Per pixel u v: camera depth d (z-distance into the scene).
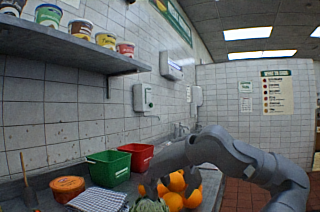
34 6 0.532
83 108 0.844
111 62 0.763
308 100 2.155
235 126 2.785
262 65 2.548
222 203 1.823
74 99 0.790
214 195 0.582
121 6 1.127
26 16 0.507
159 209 0.340
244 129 2.709
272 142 2.466
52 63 0.666
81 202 0.421
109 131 1.025
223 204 1.795
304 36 2.970
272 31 3.111
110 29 1.032
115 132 1.077
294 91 2.283
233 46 4.348
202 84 3.066
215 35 3.696
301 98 2.221
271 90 2.482
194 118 2.936
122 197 0.472
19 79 0.519
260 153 0.225
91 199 0.449
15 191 0.441
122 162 0.724
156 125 1.611
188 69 2.693
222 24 3.118
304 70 2.175
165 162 0.274
